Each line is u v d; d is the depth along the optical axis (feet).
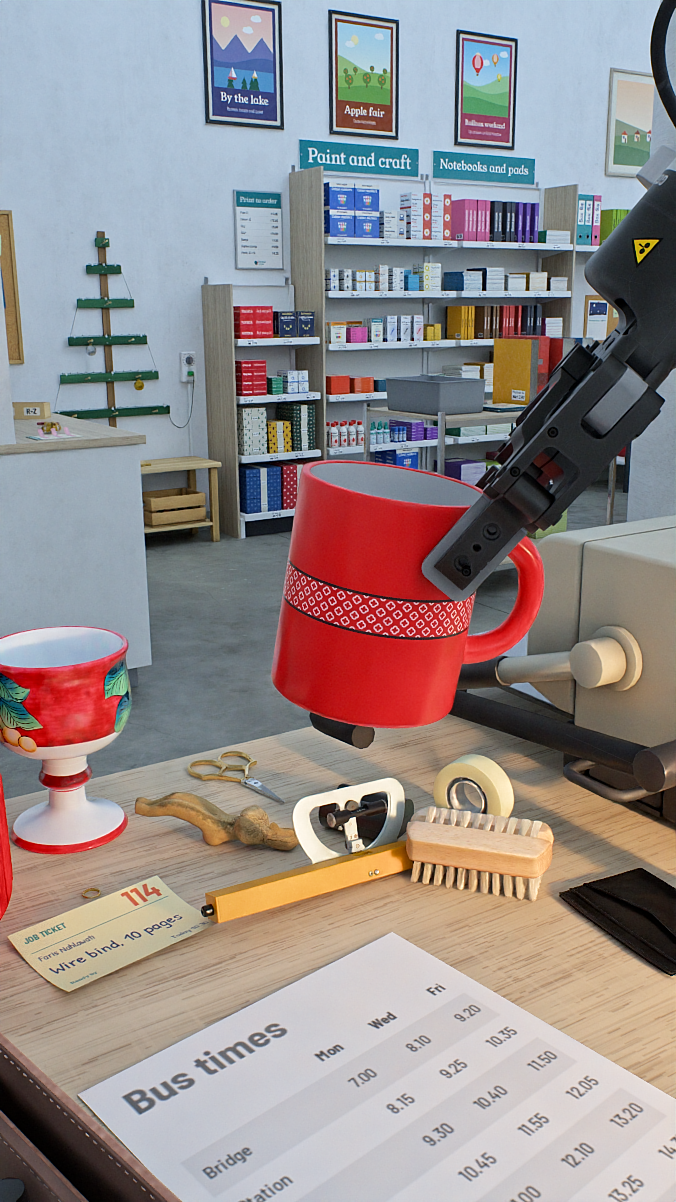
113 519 12.172
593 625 2.660
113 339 19.996
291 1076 1.751
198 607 16.247
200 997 1.960
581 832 2.560
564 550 2.706
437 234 21.963
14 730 2.379
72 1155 0.729
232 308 19.907
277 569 18.556
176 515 20.293
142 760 10.772
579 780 2.632
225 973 2.030
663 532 2.749
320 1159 1.580
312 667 1.441
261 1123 1.651
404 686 1.430
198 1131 1.636
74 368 19.818
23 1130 0.819
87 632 2.626
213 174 20.412
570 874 2.372
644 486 11.004
